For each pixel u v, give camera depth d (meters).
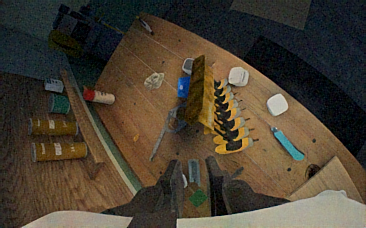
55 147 0.394
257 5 1.319
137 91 0.814
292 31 1.139
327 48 0.956
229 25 1.481
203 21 1.645
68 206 0.343
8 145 0.317
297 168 0.418
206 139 0.601
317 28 0.999
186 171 0.629
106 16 1.454
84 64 1.389
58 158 0.401
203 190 0.582
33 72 0.700
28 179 0.305
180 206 0.079
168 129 0.674
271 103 0.452
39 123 0.408
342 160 0.331
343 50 0.863
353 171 0.299
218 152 0.543
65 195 0.364
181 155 0.648
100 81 1.019
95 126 0.783
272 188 0.453
